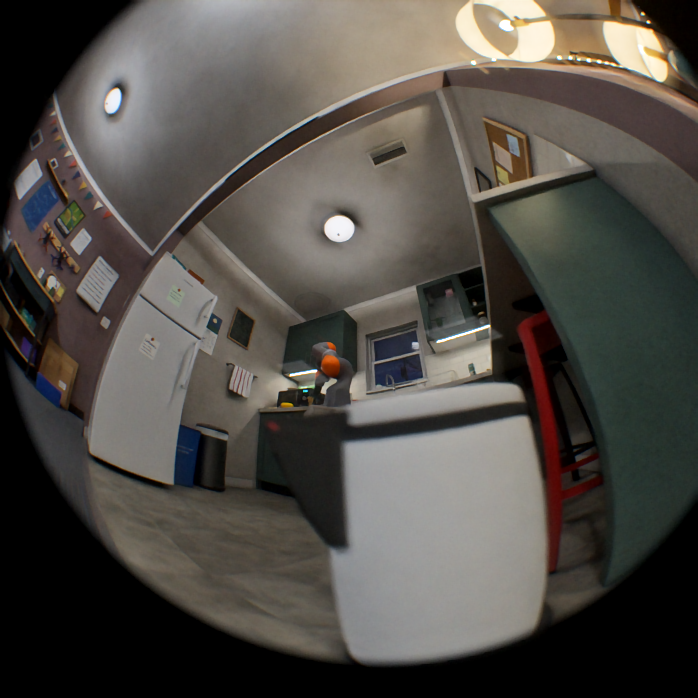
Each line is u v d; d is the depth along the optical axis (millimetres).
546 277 365
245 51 956
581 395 866
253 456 1756
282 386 2610
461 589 61
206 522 406
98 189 1279
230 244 2369
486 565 76
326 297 3168
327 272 2828
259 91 1268
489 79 709
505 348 1200
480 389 191
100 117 665
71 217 900
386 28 989
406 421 176
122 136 1029
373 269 2844
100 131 793
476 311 2332
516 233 453
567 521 295
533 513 113
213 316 2012
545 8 542
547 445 330
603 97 248
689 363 127
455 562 84
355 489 155
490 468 141
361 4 800
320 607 114
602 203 388
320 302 3239
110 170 1222
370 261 2746
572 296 321
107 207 1489
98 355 1171
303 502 137
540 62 604
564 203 442
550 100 454
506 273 740
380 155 1905
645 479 87
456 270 2943
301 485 148
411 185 2069
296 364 2702
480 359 2198
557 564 120
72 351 818
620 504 90
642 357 199
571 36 694
